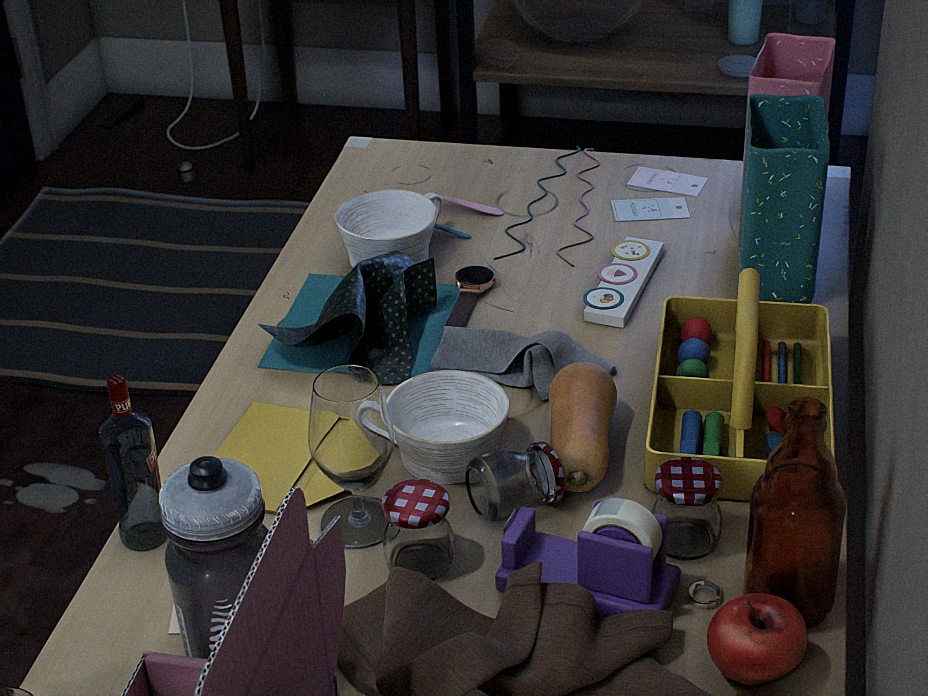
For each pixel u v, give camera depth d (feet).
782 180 4.643
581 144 11.265
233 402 4.568
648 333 4.790
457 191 5.612
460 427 4.384
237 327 4.908
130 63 12.162
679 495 3.793
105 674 3.664
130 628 3.790
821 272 5.051
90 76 12.018
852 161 10.883
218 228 10.384
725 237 5.263
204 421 4.494
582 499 4.135
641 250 5.129
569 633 3.570
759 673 3.460
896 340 3.680
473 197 5.570
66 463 8.324
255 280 9.811
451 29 11.470
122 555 4.017
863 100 11.064
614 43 10.312
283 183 10.933
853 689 4.076
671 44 10.262
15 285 9.865
